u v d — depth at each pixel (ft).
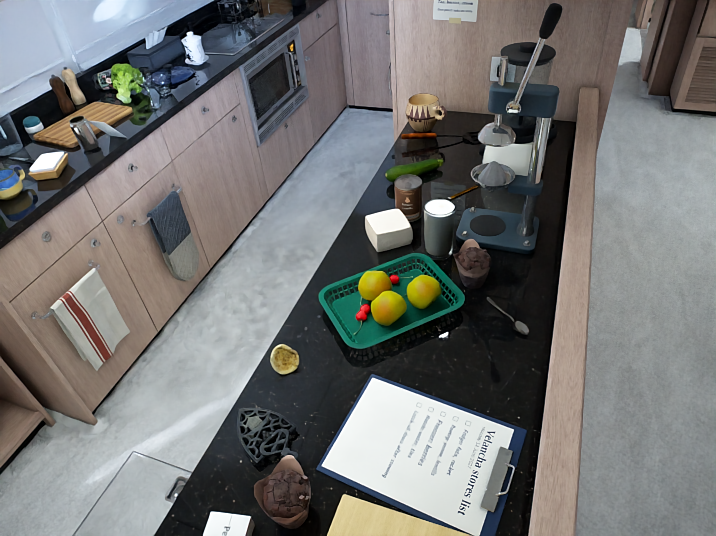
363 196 5.139
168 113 7.136
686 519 5.374
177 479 6.184
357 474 2.980
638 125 11.694
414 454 3.044
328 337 3.799
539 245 4.378
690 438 6.042
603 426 6.257
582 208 4.029
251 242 9.544
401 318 3.864
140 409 6.981
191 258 7.943
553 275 4.095
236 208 9.273
